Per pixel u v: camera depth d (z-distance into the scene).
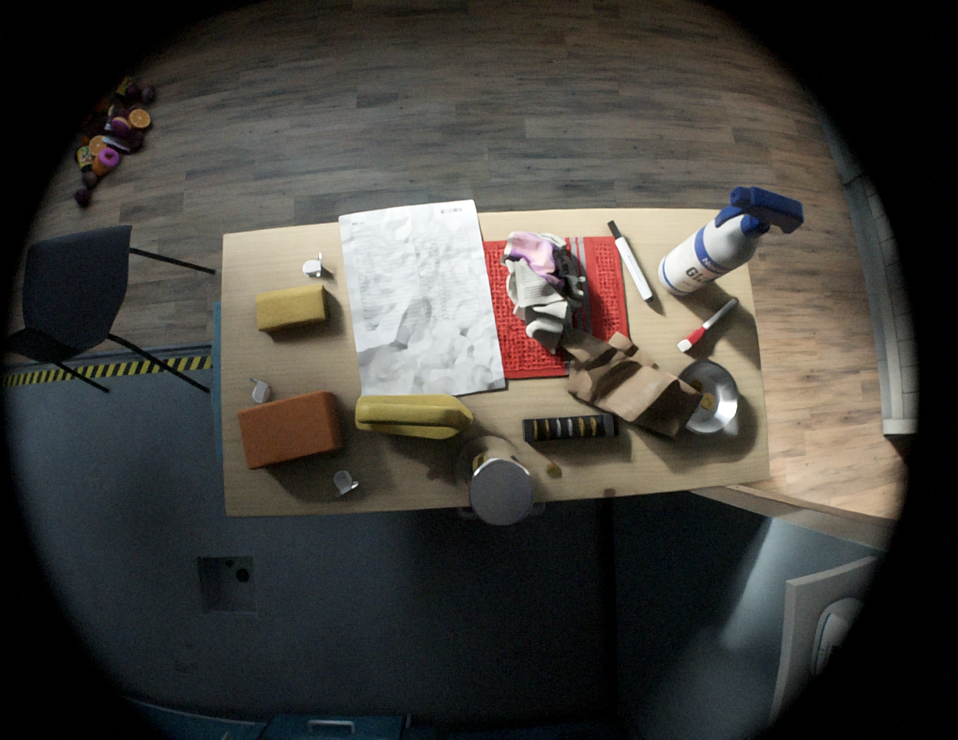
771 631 0.592
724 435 0.579
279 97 1.572
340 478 0.567
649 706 1.048
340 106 1.568
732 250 0.444
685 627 0.878
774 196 0.367
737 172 1.555
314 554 1.439
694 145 1.562
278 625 1.418
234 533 1.443
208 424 1.472
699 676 0.805
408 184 1.542
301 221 1.530
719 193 1.547
